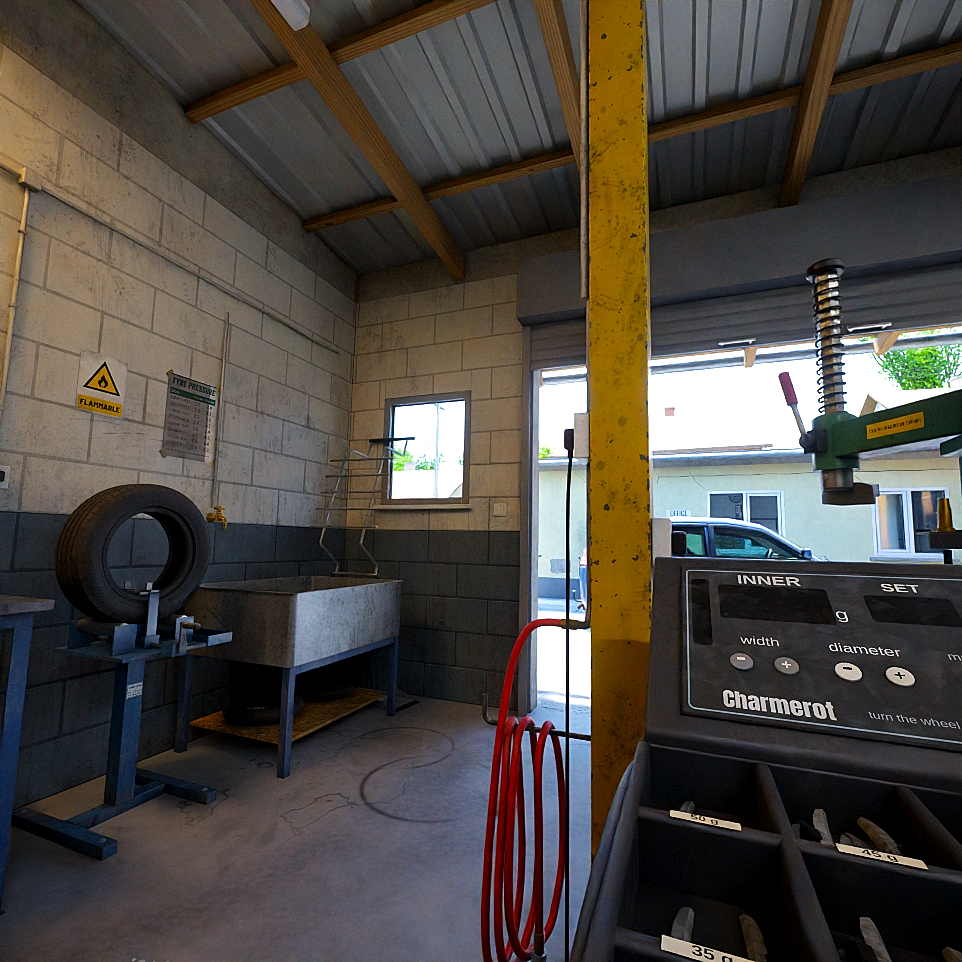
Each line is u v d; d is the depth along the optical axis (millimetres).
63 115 2151
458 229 3514
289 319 3363
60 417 2117
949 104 2475
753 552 8807
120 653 1851
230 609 2452
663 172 2947
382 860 1689
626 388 893
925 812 368
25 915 1413
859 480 8341
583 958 230
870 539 8201
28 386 2016
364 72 2470
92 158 2255
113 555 2300
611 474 887
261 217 3154
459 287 3714
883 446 1059
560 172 2987
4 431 1942
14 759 1453
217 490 2817
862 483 1162
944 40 2185
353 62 2414
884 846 369
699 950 238
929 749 418
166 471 2543
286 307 3339
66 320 2145
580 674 4172
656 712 497
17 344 1986
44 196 2081
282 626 2324
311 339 3543
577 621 927
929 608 530
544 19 1987
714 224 2875
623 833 327
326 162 3034
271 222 3230
